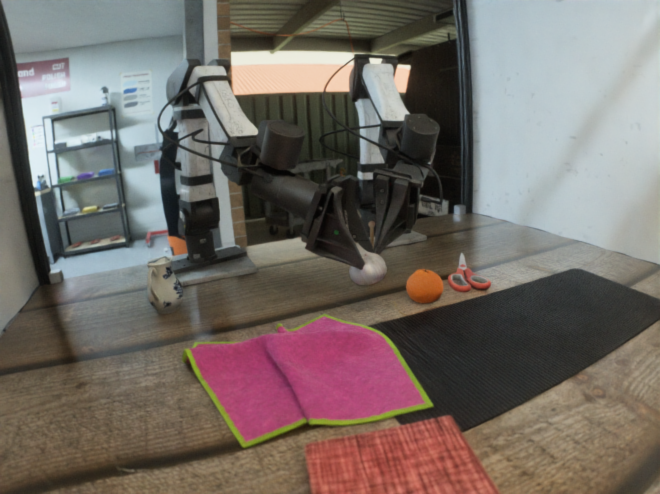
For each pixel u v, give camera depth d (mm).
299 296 689
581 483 256
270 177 562
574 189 903
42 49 3770
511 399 376
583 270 709
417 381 423
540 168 1003
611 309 538
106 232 4783
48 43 3619
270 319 607
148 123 4668
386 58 806
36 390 404
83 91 4191
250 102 5167
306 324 581
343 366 466
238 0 3292
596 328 490
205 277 775
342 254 568
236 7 3494
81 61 4070
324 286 728
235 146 588
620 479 250
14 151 689
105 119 4416
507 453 308
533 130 994
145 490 279
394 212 604
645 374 374
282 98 5311
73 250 4291
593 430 311
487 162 1190
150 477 295
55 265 4010
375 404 392
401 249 926
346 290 705
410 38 4551
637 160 721
